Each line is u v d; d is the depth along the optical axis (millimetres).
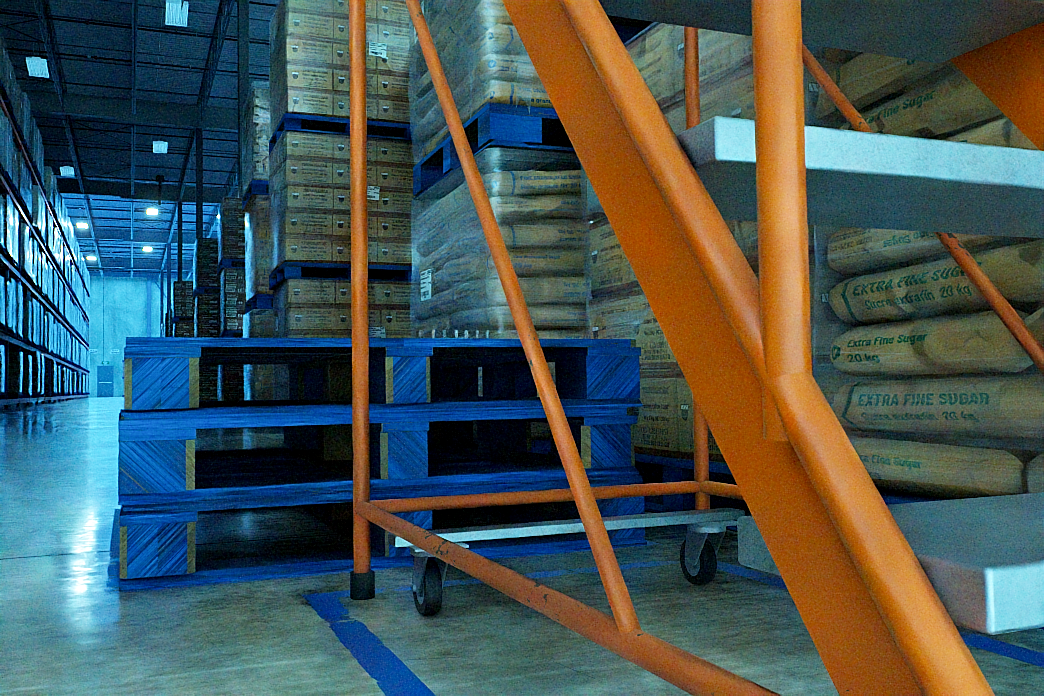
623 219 723
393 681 1103
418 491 1837
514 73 3341
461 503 1553
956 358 1451
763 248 528
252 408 1753
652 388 2549
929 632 426
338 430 2361
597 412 2008
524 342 864
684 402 2406
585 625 739
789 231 522
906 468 1530
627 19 2854
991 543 482
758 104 532
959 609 435
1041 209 813
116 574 1779
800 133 528
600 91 759
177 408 1694
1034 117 1086
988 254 1414
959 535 508
